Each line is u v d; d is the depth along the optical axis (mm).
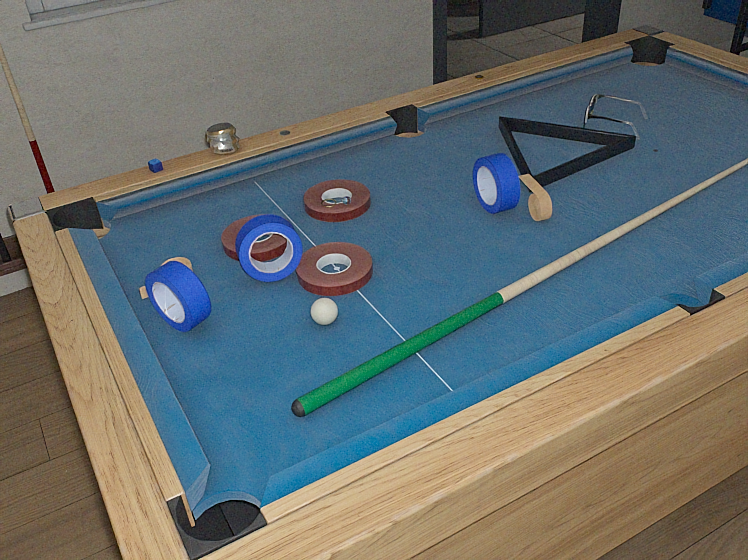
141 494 952
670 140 1743
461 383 1138
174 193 1612
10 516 1932
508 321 1250
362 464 970
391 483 943
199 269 1426
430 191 1615
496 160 1467
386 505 917
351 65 2990
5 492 1996
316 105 3001
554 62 2072
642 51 2203
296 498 933
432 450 982
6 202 2580
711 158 1662
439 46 3138
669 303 1201
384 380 1153
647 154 1695
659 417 1124
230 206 1612
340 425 1083
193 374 1189
